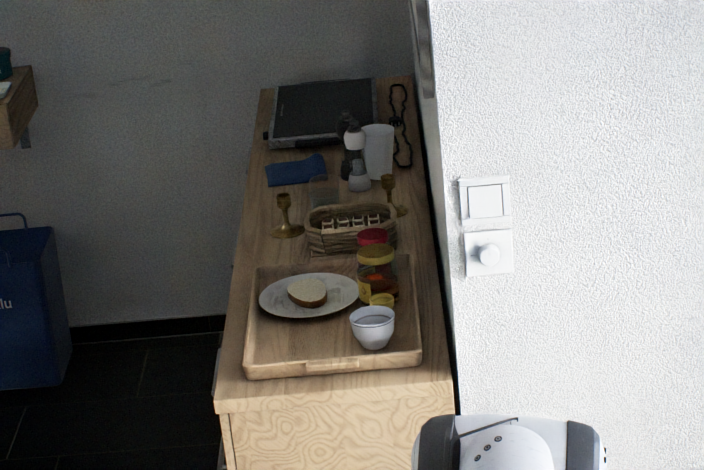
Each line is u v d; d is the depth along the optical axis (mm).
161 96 4716
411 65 4681
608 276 2847
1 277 4623
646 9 2654
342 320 3181
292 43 4654
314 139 4123
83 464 4334
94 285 4958
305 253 3522
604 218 2803
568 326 2886
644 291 2859
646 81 2704
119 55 4666
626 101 2718
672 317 2880
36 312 4671
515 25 2665
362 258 3179
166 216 4867
